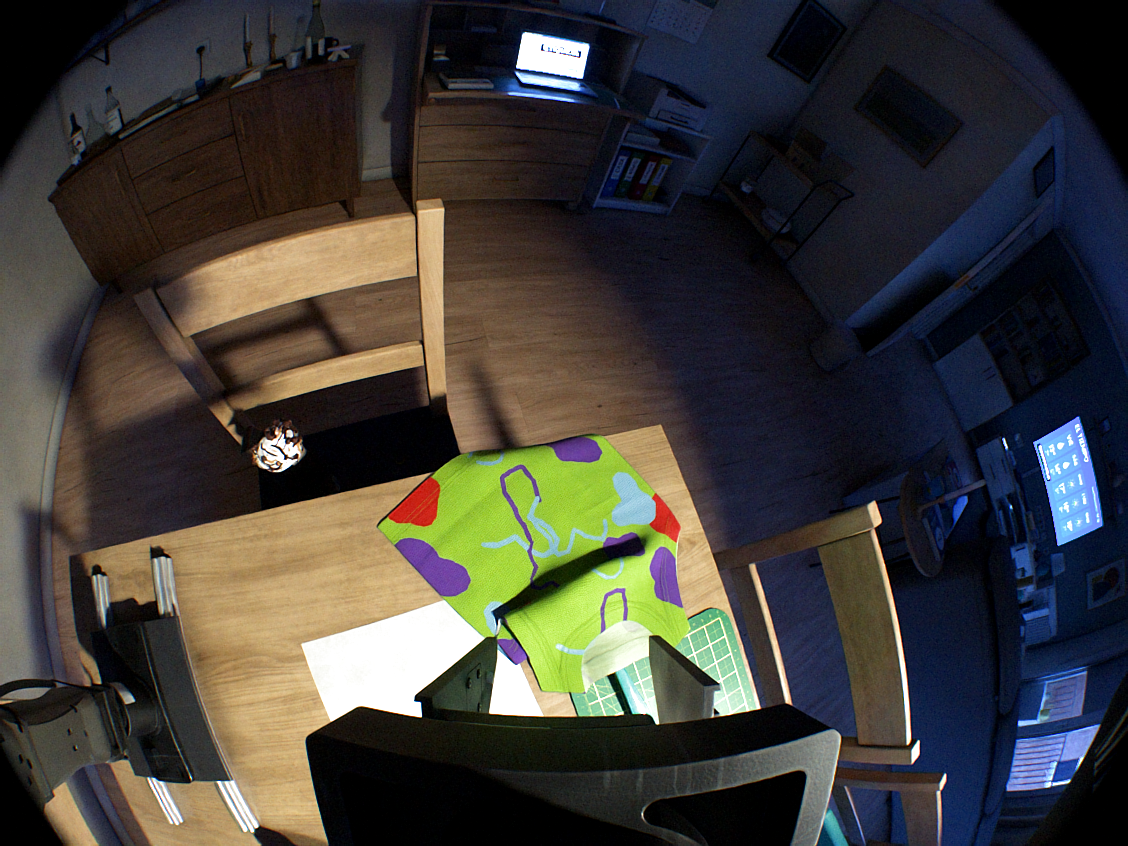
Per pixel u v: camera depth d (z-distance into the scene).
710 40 1.165
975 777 0.523
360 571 0.345
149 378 0.935
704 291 1.876
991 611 0.742
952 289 1.449
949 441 2.398
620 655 0.365
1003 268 1.669
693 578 0.436
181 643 0.230
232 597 0.290
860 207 1.633
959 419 2.690
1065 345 1.269
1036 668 1.354
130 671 0.181
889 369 2.348
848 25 0.804
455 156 1.339
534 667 0.352
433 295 0.467
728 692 0.387
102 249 0.673
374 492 0.378
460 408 1.257
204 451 0.944
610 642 0.370
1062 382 1.410
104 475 0.749
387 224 0.351
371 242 0.362
